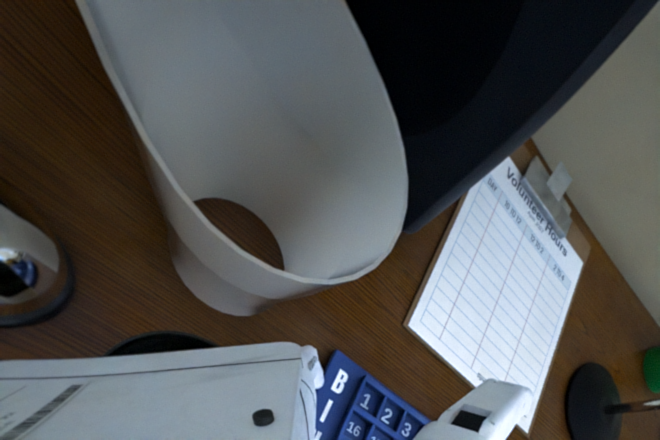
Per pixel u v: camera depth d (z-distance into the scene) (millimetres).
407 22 266
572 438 575
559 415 566
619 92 547
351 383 379
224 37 242
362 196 277
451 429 93
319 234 313
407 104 297
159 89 237
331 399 367
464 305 470
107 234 290
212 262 225
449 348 455
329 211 302
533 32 250
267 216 342
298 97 264
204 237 199
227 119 274
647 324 710
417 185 347
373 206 270
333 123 267
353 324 392
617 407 572
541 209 550
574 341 593
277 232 348
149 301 300
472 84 273
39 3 293
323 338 374
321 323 374
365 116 255
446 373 455
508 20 249
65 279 263
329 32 238
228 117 273
